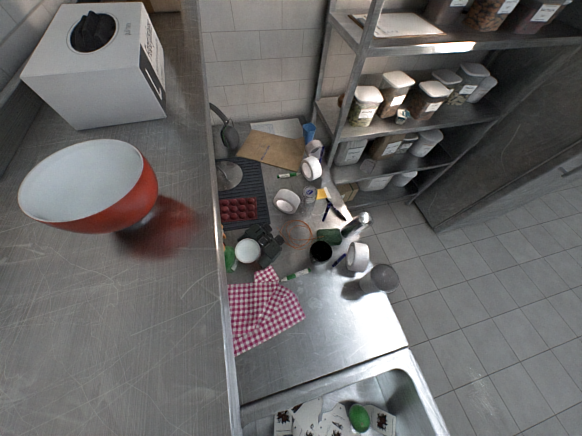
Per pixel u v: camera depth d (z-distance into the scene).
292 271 0.728
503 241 1.870
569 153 0.978
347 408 0.763
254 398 0.550
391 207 1.990
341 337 0.634
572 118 0.948
